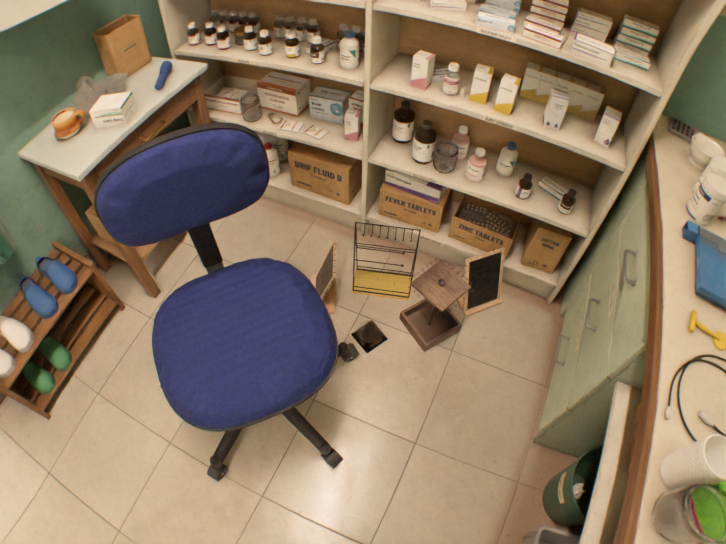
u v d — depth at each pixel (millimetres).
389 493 1415
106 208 928
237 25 1622
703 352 727
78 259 1545
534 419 1558
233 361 1126
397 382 1650
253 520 1350
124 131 1297
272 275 1281
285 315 1206
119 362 1670
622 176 1216
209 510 1361
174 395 1079
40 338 1370
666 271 842
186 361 1122
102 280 1621
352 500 1401
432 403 1602
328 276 1677
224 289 1252
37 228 1500
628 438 908
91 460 1425
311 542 1315
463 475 1447
